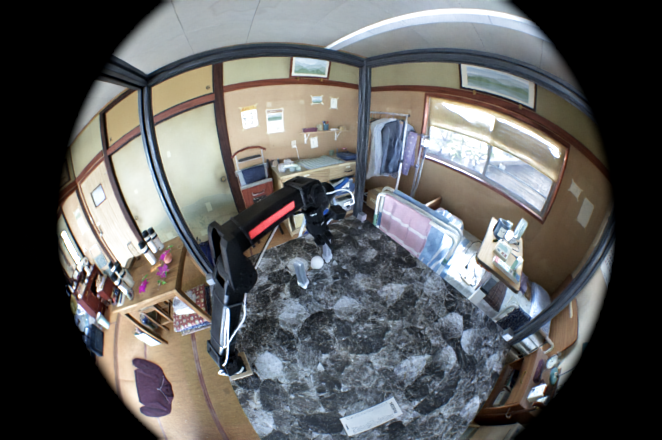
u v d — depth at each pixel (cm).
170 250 77.5
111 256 63.3
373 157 197.7
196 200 149.2
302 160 198.2
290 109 161.6
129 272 47.9
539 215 69.2
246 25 50.3
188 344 73.5
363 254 69.9
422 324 42.3
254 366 30.7
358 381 29.6
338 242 76.1
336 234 80.8
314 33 90.7
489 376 18.2
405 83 146.8
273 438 11.8
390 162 184.4
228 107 120.4
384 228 99.2
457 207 158.3
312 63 132.0
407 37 81.0
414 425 14.5
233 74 100.4
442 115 132.2
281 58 115.8
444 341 35.5
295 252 70.6
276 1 30.6
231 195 176.4
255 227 26.1
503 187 103.8
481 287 68.4
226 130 132.8
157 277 56.9
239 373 26.2
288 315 46.8
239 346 35.0
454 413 13.2
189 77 71.3
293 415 19.9
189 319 82.1
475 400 13.5
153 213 114.8
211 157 138.9
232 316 24.3
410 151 155.9
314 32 88.6
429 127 160.0
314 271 62.4
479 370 22.2
